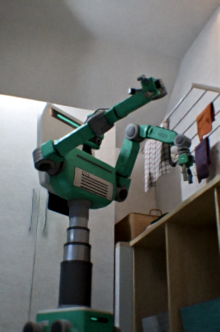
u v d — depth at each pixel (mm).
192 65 3328
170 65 3551
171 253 2214
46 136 2418
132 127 2512
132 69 3515
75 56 3396
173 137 2329
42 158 2128
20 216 2699
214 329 1759
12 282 2528
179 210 2103
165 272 2711
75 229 2215
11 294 2500
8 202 2714
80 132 2046
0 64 3331
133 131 2501
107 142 3089
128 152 2522
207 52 3104
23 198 2751
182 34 3291
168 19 3154
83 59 3416
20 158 2856
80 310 1931
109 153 3057
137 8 3064
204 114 2471
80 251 2160
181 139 2278
